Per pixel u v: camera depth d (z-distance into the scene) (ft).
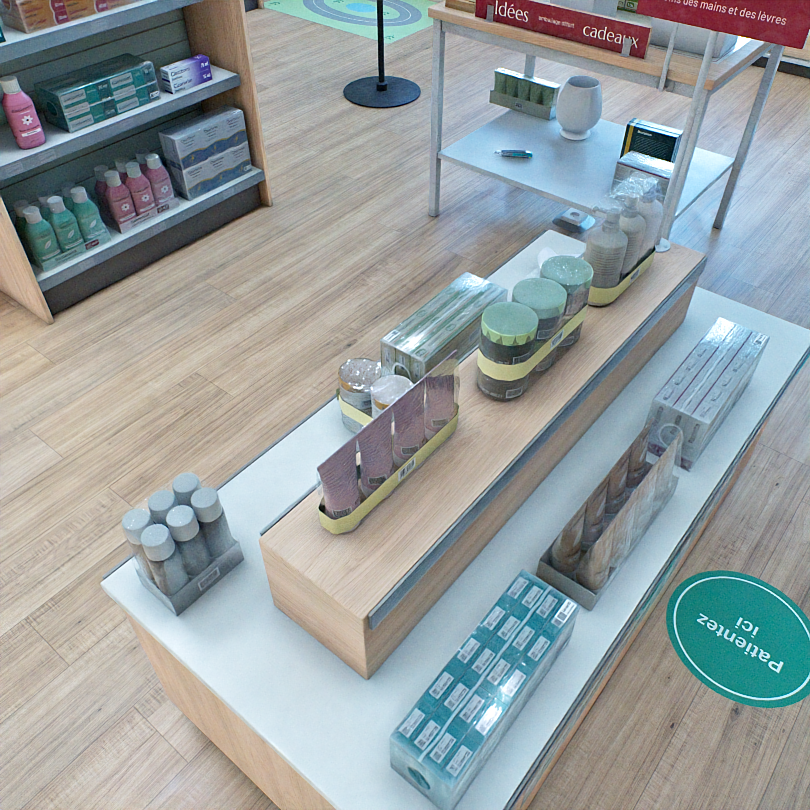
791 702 5.222
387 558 3.367
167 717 5.148
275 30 15.097
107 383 7.576
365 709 3.470
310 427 4.772
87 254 8.322
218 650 3.680
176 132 8.740
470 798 3.196
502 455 3.813
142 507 6.445
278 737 3.379
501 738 3.355
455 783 2.916
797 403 7.364
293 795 3.929
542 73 13.472
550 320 3.981
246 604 3.862
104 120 8.052
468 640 3.346
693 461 4.442
